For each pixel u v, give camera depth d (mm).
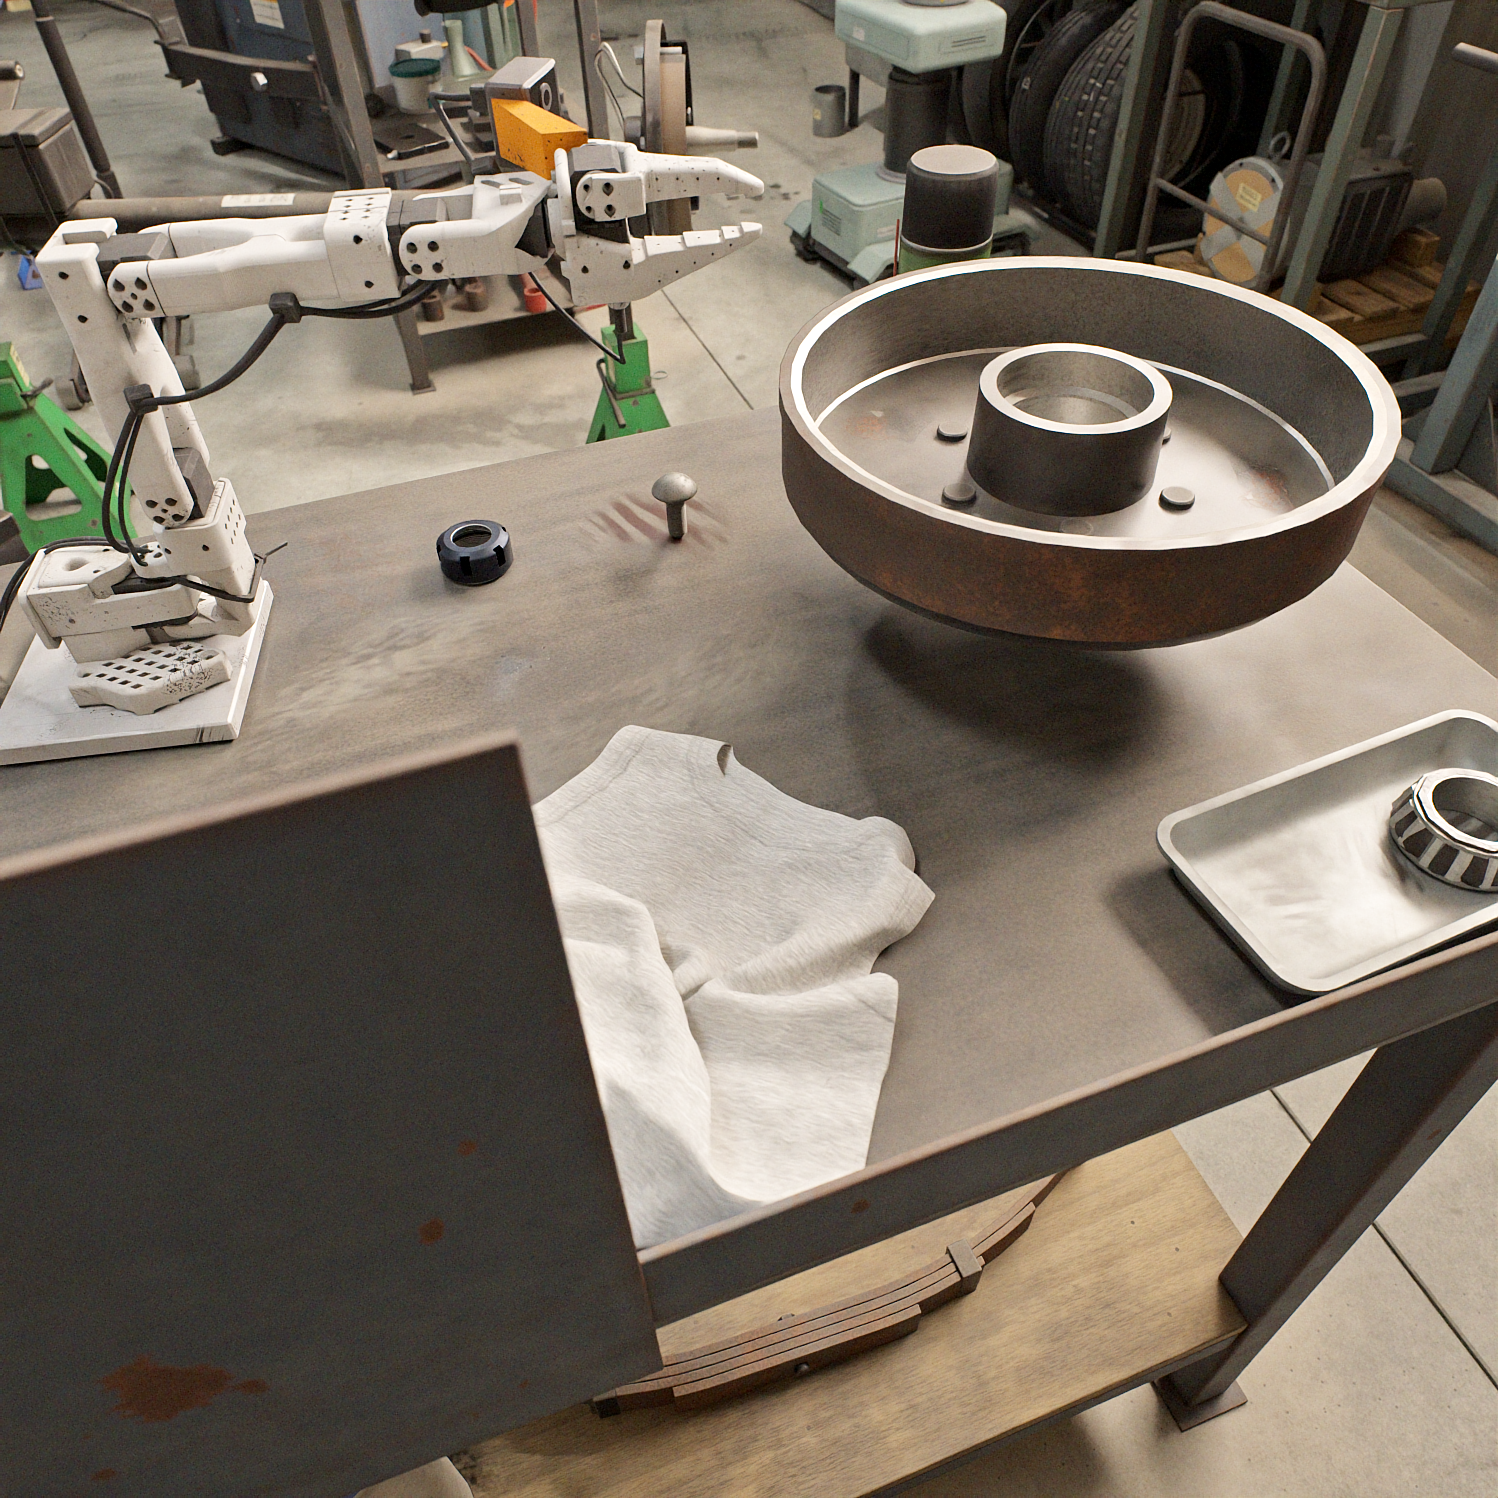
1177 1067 449
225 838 203
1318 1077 1433
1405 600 2099
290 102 3703
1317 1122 1391
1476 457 2082
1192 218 2976
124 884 202
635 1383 950
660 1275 409
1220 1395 1178
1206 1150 1370
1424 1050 717
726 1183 465
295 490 2480
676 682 703
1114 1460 1145
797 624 739
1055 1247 1060
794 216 3219
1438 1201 1319
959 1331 1011
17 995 210
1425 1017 514
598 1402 940
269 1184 279
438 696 700
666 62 1743
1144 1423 1167
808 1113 491
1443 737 625
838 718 676
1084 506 628
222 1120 256
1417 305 2488
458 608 762
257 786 650
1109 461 611
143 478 593
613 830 614
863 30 2801
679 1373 954
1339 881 576
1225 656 705
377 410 2721
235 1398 349
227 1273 300
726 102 4346
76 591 645
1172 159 3148
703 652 722
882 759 651
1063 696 683
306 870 214
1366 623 723
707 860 595
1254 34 2699
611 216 543
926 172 783
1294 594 566
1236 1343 1037
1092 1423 1169
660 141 1725
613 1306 403
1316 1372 1196
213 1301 307
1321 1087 1423
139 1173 258
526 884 238
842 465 573
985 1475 1139
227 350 2972
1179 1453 1148
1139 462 620
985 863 595
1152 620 546
